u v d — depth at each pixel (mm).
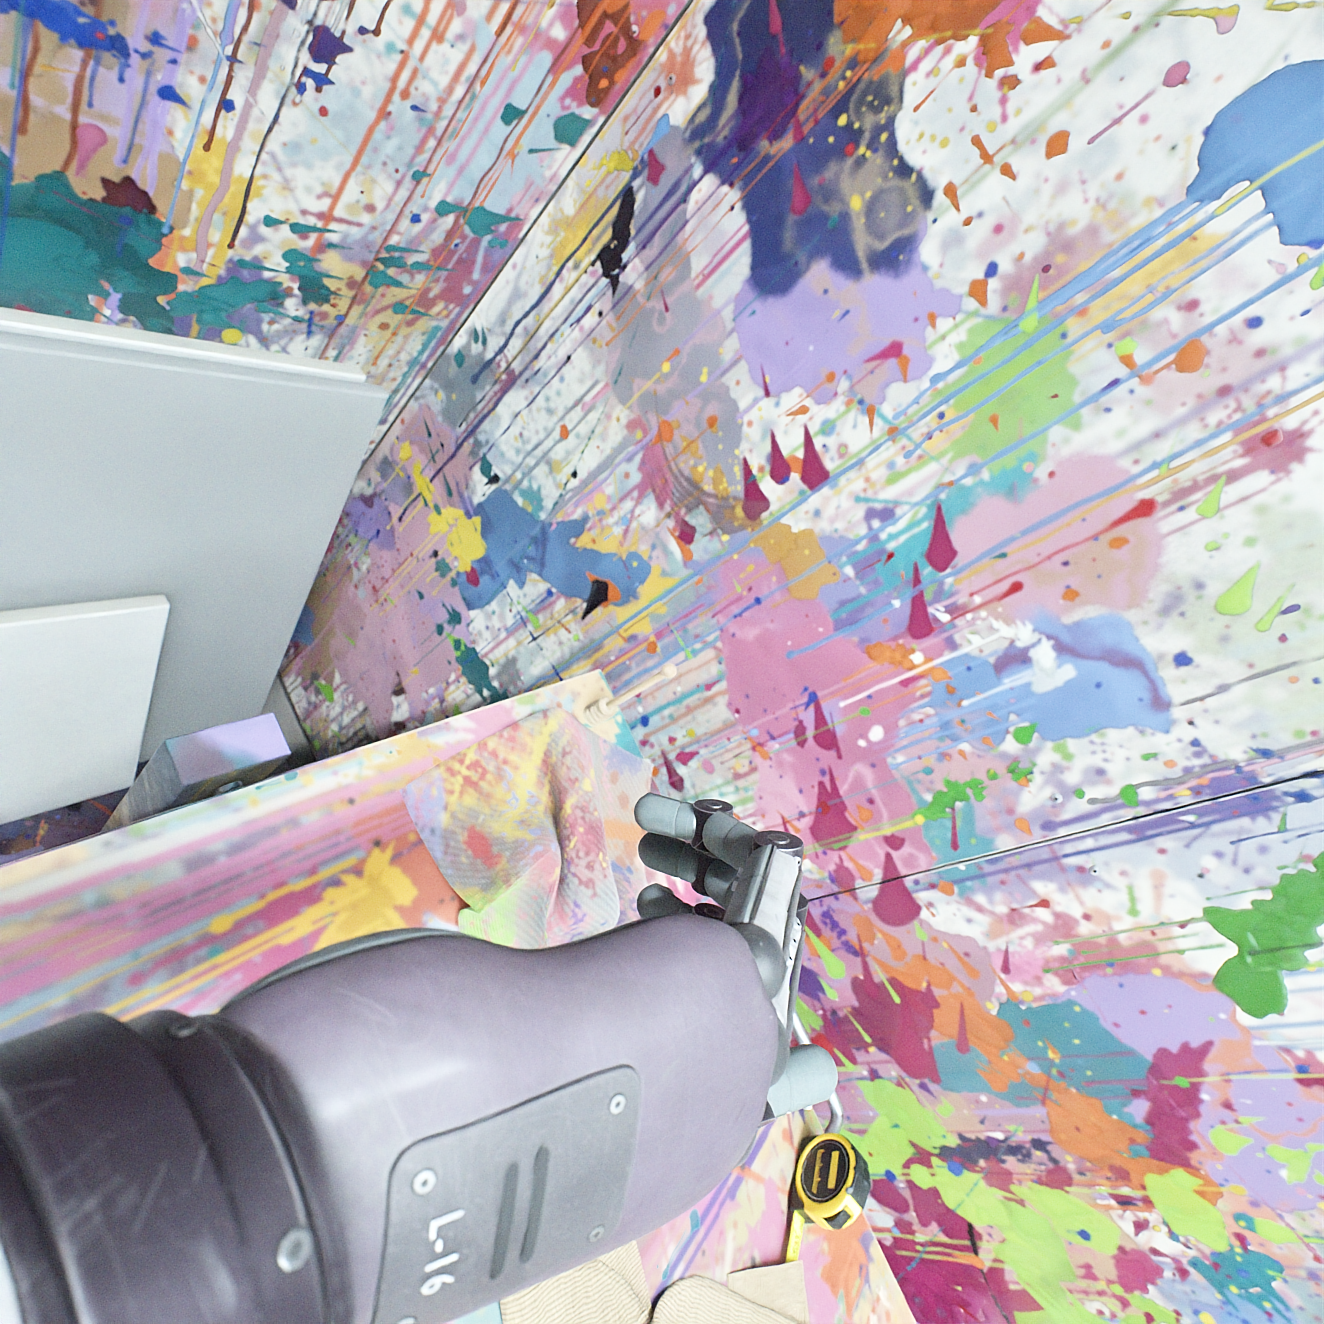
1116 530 456
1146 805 479
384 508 917
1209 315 407
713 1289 466
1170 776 467
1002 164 450
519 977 108
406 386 814
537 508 755
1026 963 550
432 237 634
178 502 696
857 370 530
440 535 861
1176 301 415
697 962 126
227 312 605
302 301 632
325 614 1062
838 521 563
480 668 871
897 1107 649
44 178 447
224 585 829
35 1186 62
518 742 534
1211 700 445
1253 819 446
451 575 865
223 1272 65
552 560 759
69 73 405
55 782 881
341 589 1020
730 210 561
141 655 806
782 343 559
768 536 602
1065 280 444
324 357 709
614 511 695
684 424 627
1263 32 371
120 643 771
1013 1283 617
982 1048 587
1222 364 409
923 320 496
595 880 484
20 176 440
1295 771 428
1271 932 453
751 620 630
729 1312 466
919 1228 663
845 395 539
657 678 556
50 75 401
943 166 469
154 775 393
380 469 904
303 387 680
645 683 564
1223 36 380
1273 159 379
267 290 604
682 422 628
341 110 495
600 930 478
